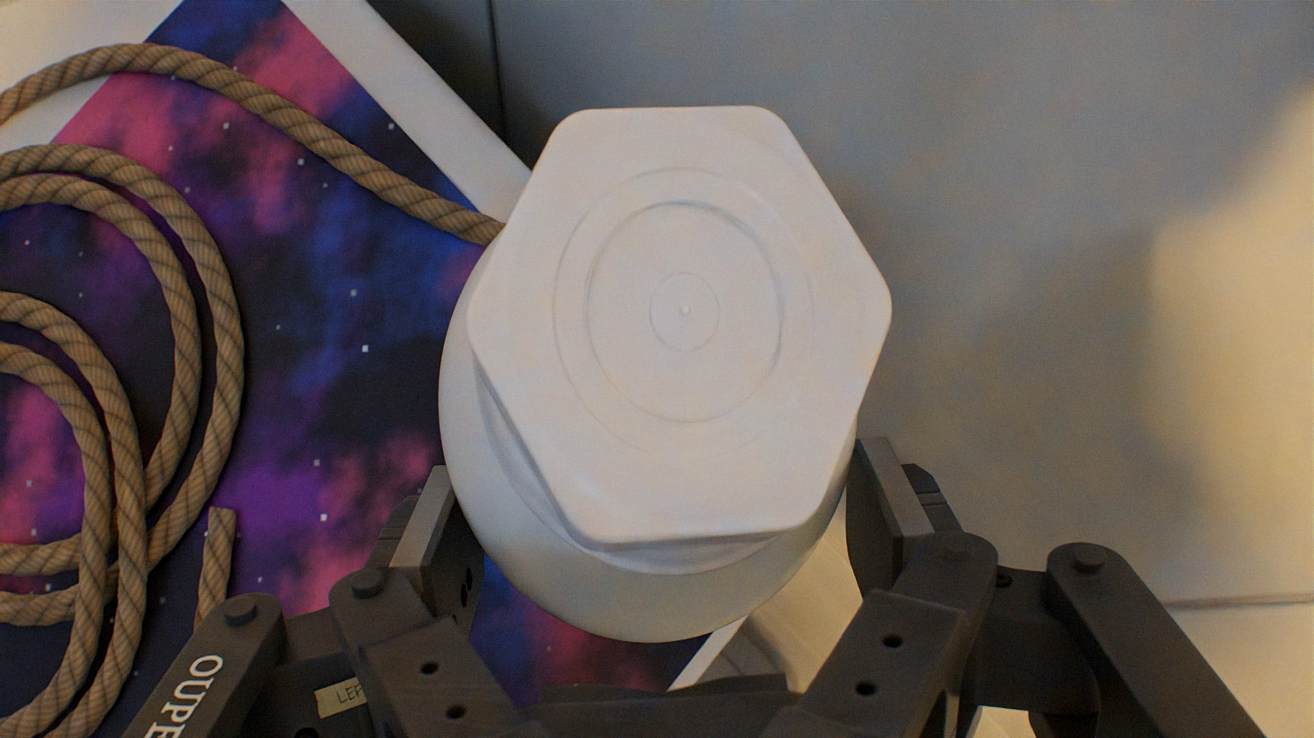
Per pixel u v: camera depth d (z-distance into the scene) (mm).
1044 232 202
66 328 267
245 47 298
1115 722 105
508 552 153
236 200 287
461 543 165
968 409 289
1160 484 230
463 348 157
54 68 286
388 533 161
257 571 267
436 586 146
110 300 278
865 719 95
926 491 160
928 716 112
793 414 118
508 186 297
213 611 131
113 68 287
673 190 123
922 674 101
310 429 276
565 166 123
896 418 338
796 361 120
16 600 251
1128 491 245
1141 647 107
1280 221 146
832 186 262
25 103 287
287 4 305
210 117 292
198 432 273
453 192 293
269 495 271
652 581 149
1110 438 235
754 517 116
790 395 119
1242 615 236
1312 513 186
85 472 256
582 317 119
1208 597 246
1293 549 200
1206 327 179
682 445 117
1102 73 158
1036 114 179
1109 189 177
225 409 267
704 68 271
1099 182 178
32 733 246
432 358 282
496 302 119
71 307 277
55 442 269
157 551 258
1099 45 154
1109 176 174
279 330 281
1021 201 202
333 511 272
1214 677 100
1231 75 136
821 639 750
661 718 108
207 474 263
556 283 120
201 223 280
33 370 264
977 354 262
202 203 286
